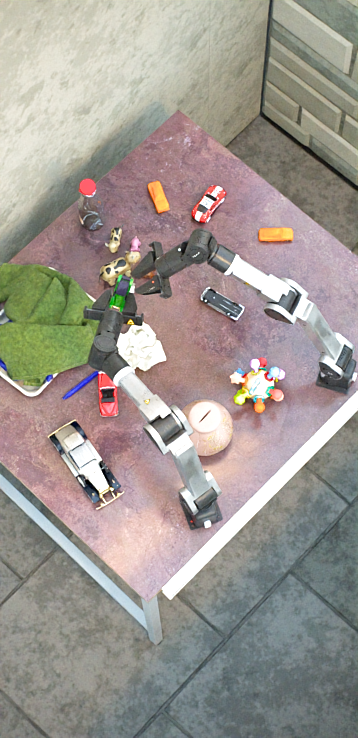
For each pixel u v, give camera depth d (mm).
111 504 3526
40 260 3774
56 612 4303
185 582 3492
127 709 4193
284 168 4836
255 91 4726
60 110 3668
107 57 3668
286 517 4393
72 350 3609
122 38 3659
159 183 3827
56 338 3592
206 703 4195
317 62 4339
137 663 4241
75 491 3540
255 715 4179
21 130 3573
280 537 4371
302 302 3331
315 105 4565
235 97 4616
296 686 4206
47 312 3628
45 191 3950
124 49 3714
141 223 3806
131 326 3672
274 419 3597
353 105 4383
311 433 3581
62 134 3779
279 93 4699
